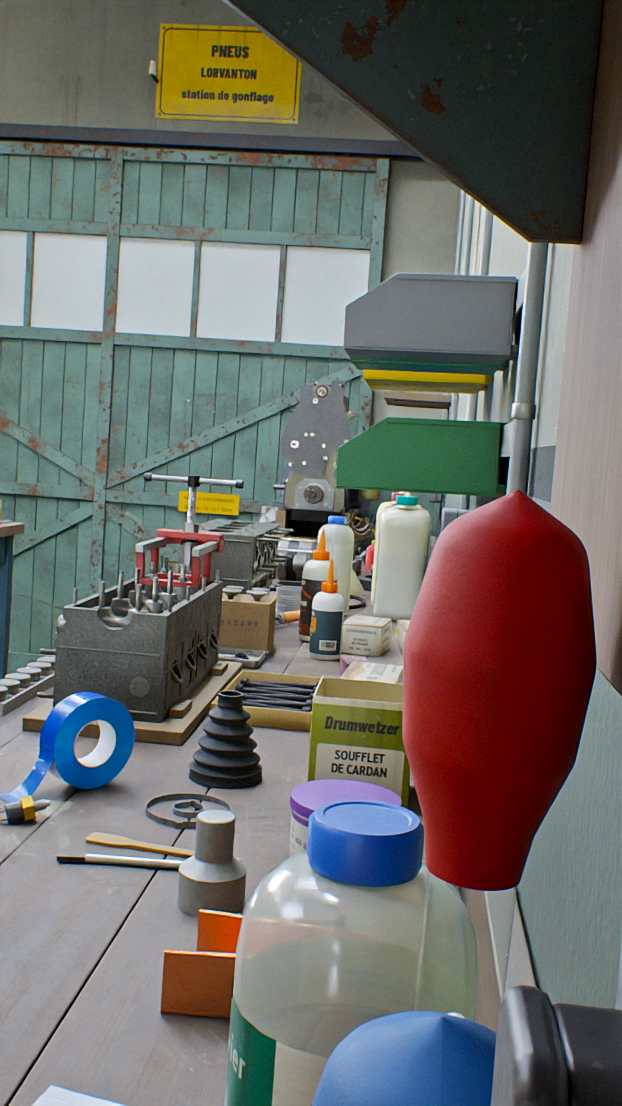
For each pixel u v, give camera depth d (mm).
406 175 5133
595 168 363
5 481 5344
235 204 5137
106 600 1544
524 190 382
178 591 1649
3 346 5301
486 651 245
